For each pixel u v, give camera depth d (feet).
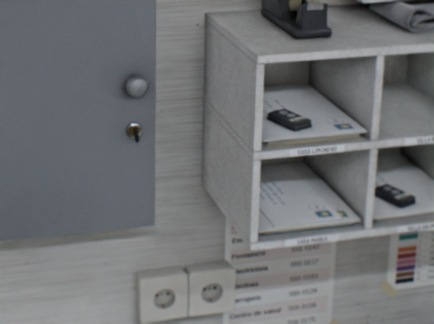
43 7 4.760
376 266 5.969
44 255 5.393
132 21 4.892
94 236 5.438
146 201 5.180
